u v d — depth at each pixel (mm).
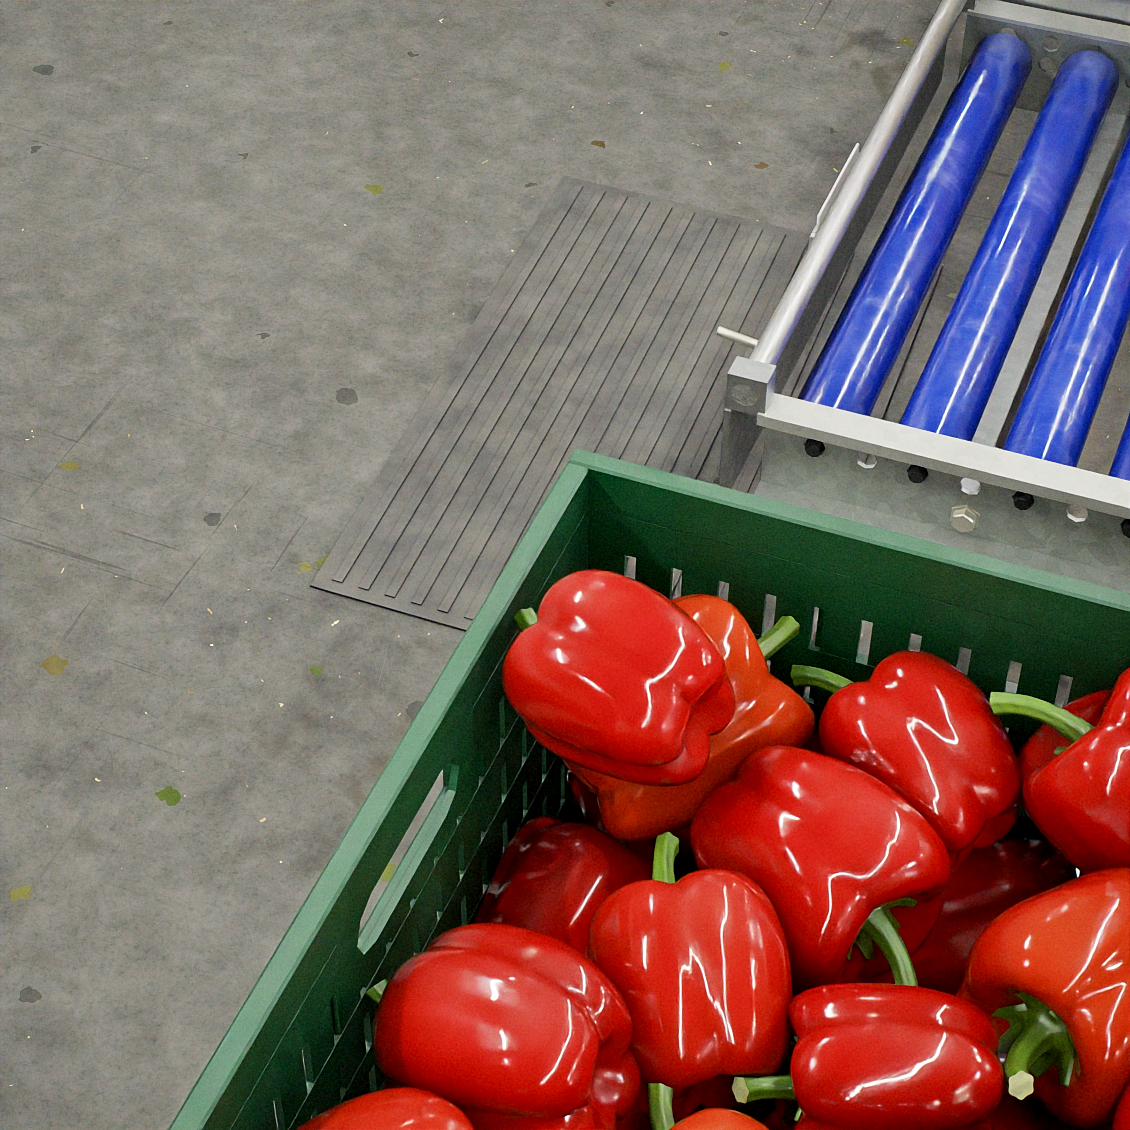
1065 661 955
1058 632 946
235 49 3156
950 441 1313
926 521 1361
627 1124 908
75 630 2375
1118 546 1319
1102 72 1613
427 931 939
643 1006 846
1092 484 1287
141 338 2711
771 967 855
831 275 1516
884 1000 841
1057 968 837
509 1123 817
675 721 874
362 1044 896
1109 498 1278
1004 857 984
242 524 2494
